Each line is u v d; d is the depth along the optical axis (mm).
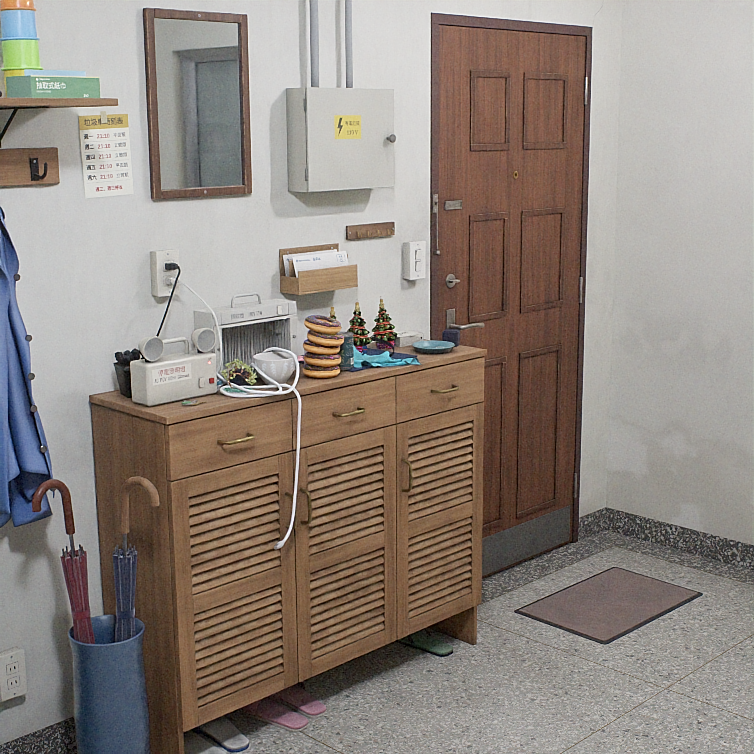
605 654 3900
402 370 3498
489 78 4149
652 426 4846
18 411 2871
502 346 4414
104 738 2983
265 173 3509
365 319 3890
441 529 3744
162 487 2994
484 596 4386
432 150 3992
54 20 2963
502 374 4430
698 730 3405
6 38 2781
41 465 2911
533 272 4482
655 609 4239
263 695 3294
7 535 3078
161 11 3154
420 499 3647
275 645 3302
